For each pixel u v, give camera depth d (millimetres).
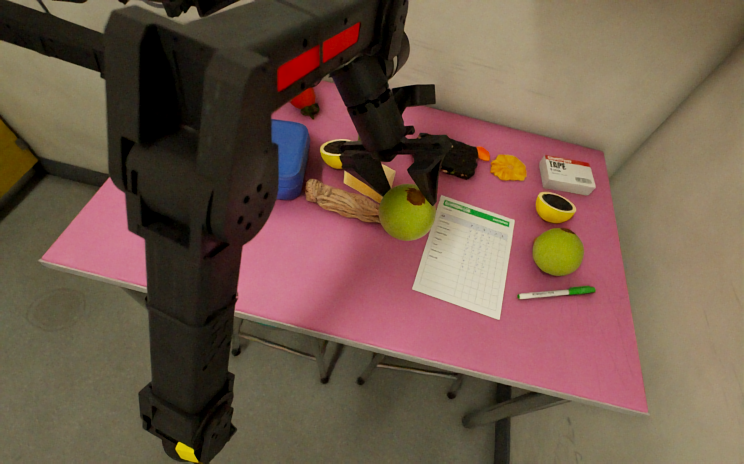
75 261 547
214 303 277
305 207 655
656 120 765
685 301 601
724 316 528
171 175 212
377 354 1037
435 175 469
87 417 1057
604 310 623
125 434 1047
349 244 626
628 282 748
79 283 1257
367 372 1124
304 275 585
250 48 202
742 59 607
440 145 412
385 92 429
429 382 1238
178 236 238
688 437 536
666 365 606
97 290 1253
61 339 1157
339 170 711
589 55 688
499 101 806
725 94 624
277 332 1260
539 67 727
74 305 1216
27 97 1124
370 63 396
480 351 557
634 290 725
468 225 679
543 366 557
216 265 257
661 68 680
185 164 213
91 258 553
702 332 556
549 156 772
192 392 317
